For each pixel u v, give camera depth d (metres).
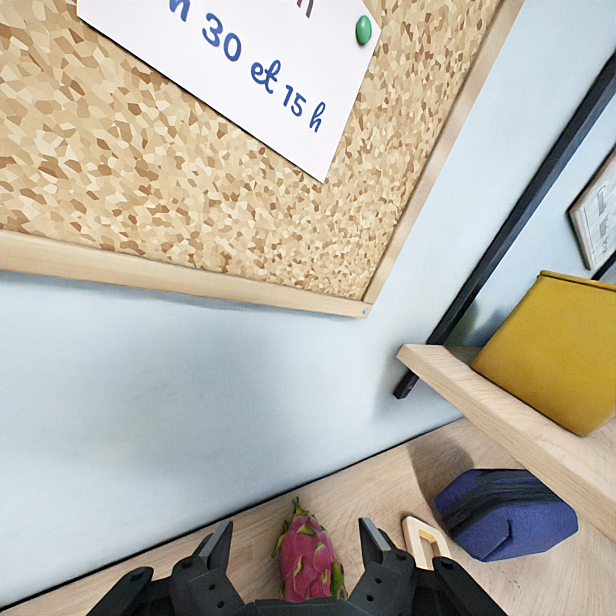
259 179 0.095
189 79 0.071
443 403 0.501
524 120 0.168
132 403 0.137
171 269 0.094
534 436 0.139
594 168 0.261
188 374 0.145
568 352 0.167
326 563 0.210
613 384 0.148
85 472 0.148
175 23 0.064
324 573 0.196
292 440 0.258
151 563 0.221
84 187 0.073
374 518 0.331
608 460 0.143
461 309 0.257
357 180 0.116
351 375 0.244
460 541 0.315
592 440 0.164
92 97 0.065
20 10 0.054
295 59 0.080
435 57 0.103
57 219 0.074
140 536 0.216
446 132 0.122
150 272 0.091
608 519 0.107
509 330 0.200
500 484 0.321
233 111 0.080
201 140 0.081
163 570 0.220
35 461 0.128
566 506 0.328
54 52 0.059
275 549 0.242
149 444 0.161
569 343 0.167
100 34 0.060
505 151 0.176
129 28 0.061
